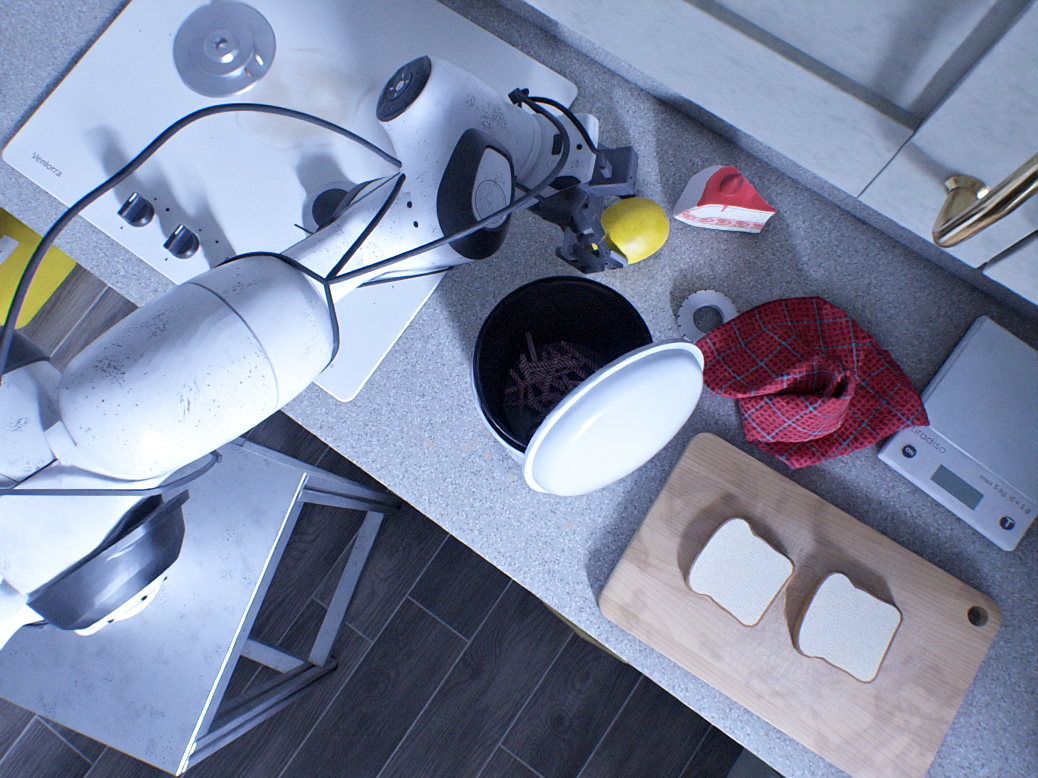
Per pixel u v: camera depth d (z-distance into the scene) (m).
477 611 1.773
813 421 0.874
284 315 0.544
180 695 1.039
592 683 1.732
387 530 1.817
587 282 0.705
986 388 0.904
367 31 1.051
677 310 0.963
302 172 1.015
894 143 0.369
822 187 0.966
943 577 0.871
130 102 1.046
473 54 1.038
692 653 0.867
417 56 1.041
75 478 0.508
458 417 0.949
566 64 1.034
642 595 0.882
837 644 0.851
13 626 0.790
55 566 0.507
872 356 0.929
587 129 0.752
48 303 1.964
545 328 0.835
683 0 0.374
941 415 0.900
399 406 0.955
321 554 1.813
